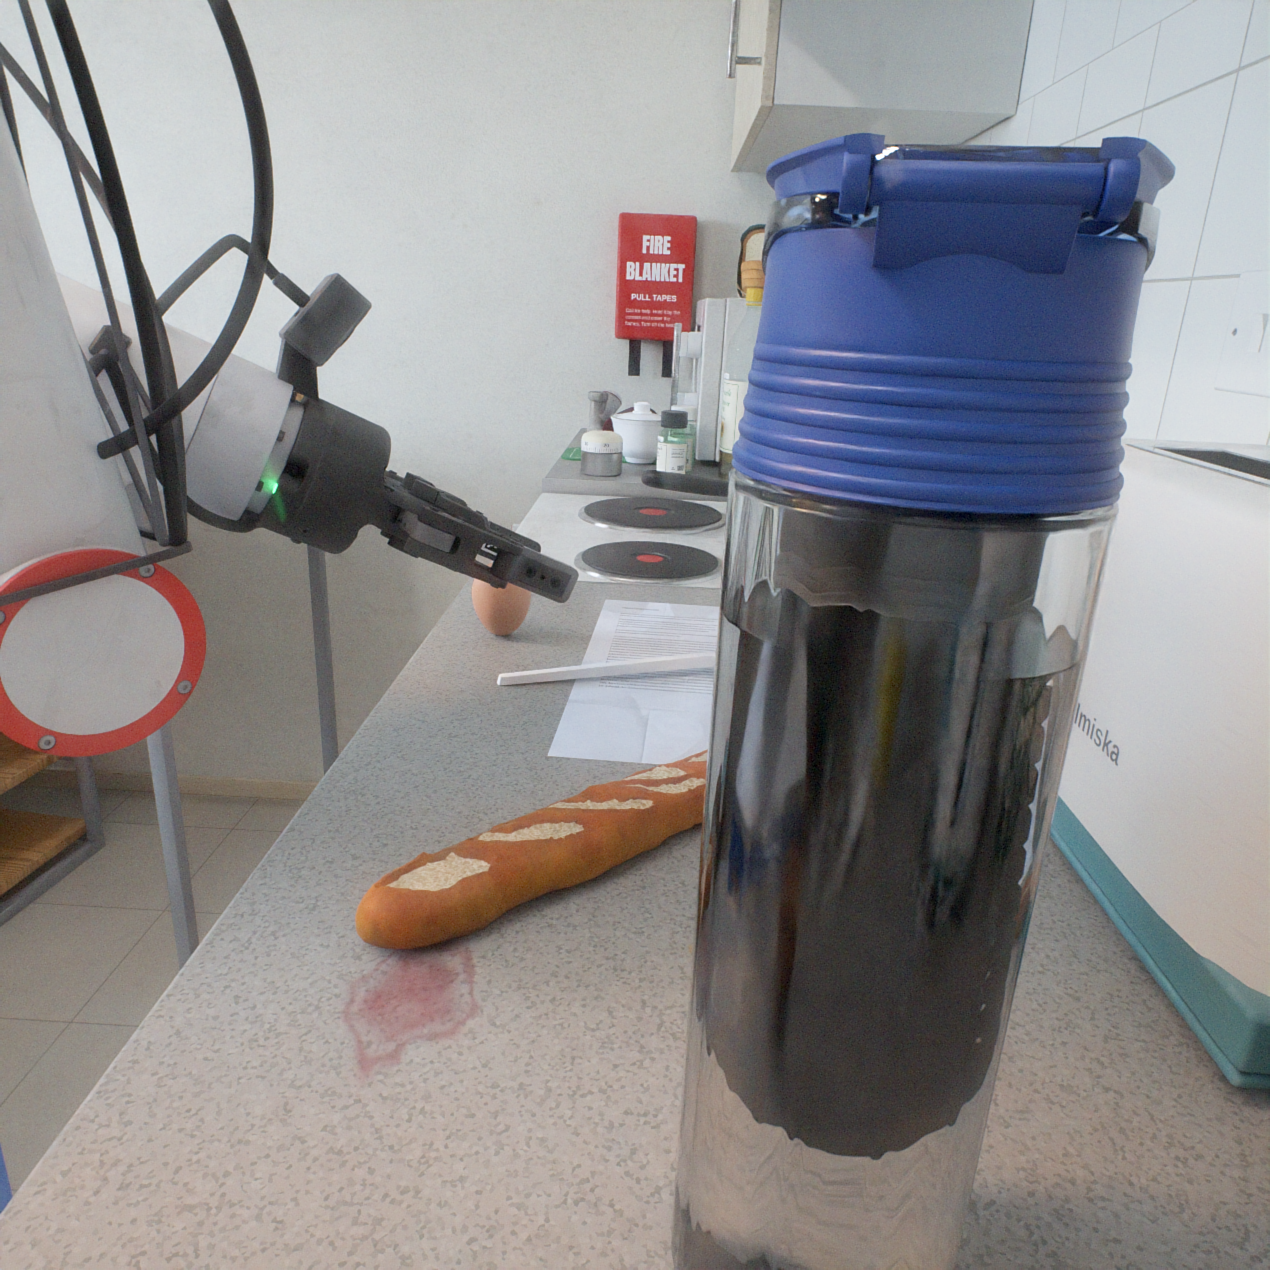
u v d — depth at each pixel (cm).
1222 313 71.4
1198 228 75.3
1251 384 67.0
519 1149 27.4
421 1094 29.1
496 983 34.0
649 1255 24.5
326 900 38.2
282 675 212.6
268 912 37.3
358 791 46.7
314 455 46.1
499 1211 25.5
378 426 49.7
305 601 206.7
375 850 41.8
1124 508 38.5
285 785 220.3
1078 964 36.5
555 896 39.2
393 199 179.5
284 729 217.1
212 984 33.3
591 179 177.2
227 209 181.0
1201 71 76.0
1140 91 85.9
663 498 128.7
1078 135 98.7
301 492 46.3
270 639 209.9
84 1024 151.8
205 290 186.0
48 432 32.1
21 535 32.2
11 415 31.0
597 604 78.0
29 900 180.1
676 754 52.2
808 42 115.2
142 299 32.5
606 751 52.1
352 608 206.8
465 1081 29.7
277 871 40.0
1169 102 80.7
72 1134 27.2
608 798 42.0
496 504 198.2
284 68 172.8
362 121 175.2
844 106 117.3
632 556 98.5
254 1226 24.7
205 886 188.3
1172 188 79.5
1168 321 79.1
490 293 184.5
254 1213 25.1
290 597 206.5
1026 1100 29.9
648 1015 32.8
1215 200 73.1
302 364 46.7
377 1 168.8
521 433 193.2
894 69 115.8
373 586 205.0
